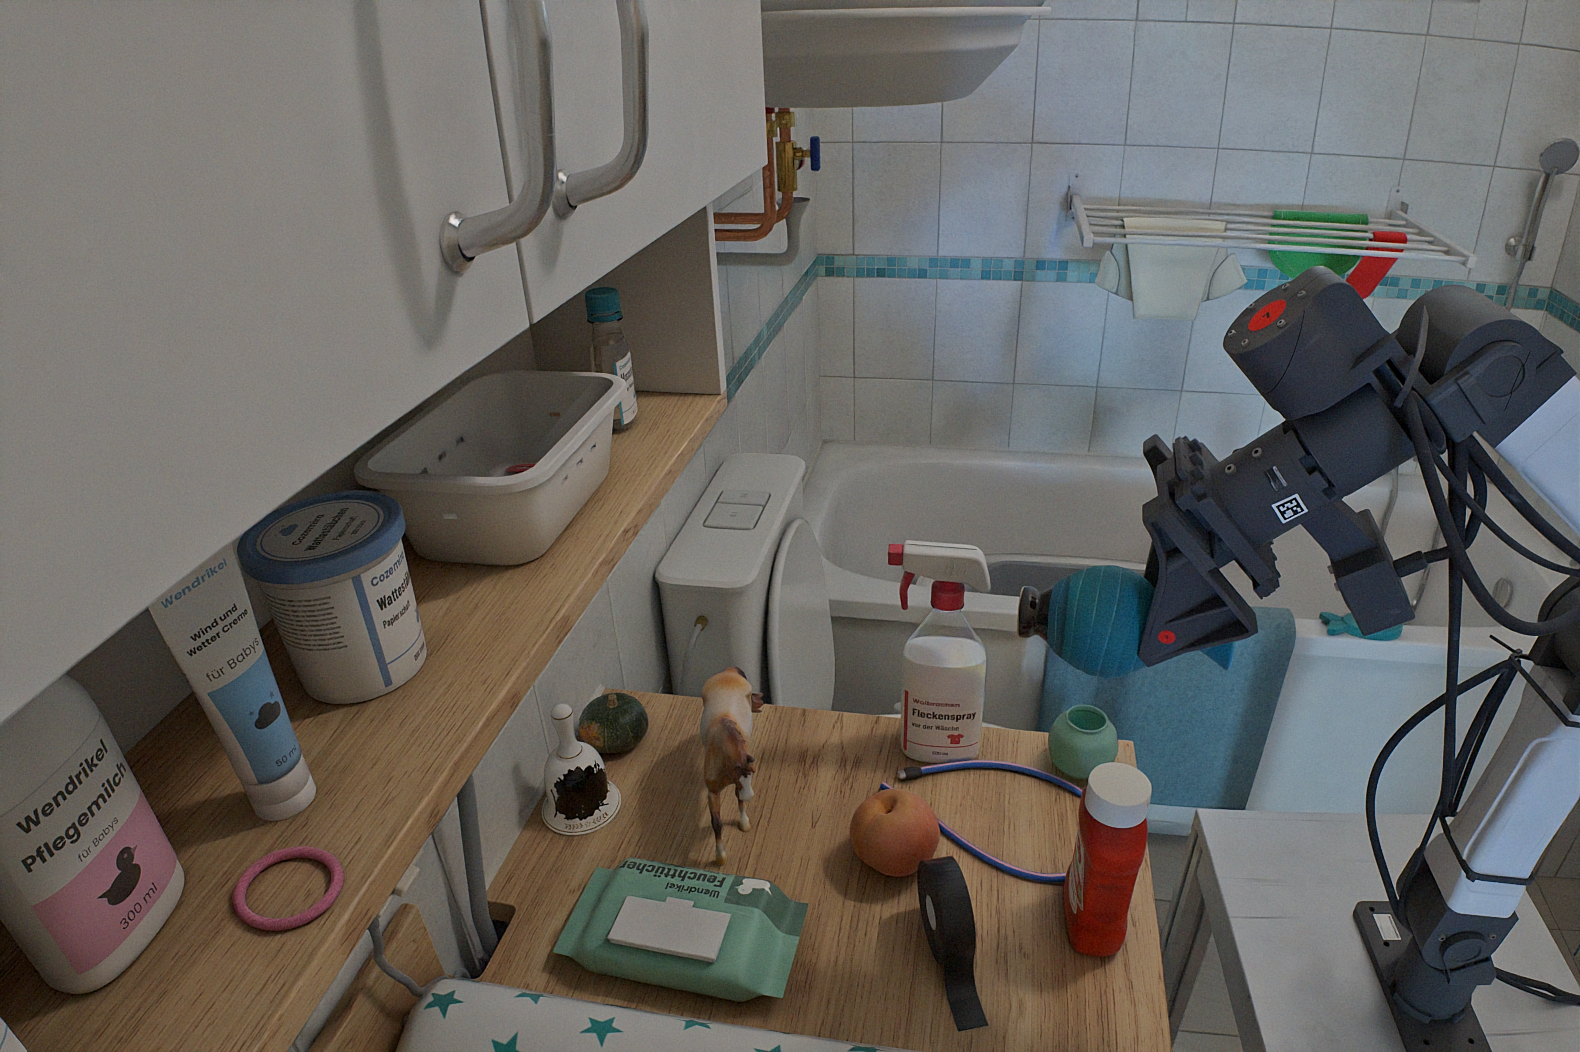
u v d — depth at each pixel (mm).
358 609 462
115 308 195
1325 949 817
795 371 2103
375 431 294
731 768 800
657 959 748
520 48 287
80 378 188
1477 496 515
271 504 251
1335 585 571
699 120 583
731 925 767
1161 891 1922
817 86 943
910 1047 719
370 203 281
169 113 203
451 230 321
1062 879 846
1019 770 971
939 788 959
